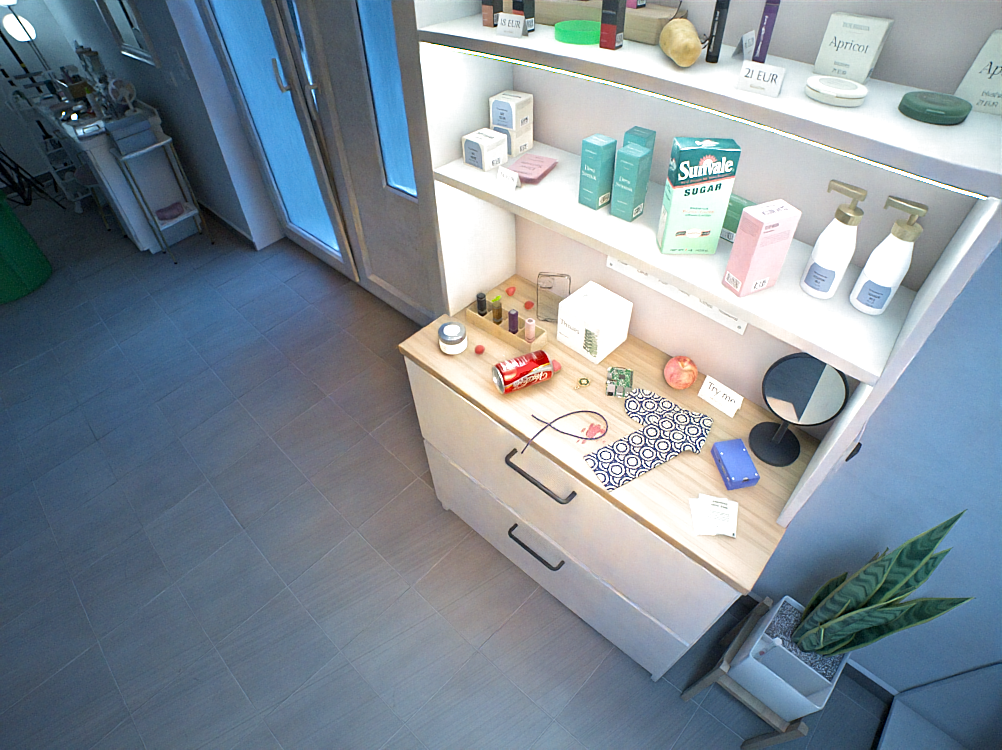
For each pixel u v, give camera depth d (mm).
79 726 1342
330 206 2373
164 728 1340
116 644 1501
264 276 2855
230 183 2747
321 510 1849
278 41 1813
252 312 2639
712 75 616
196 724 1349
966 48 550
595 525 1073
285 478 1945
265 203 2927
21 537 1762
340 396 2222
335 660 1487
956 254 528
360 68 1710
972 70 520
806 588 1320
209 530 1791
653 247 818
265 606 1602
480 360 1210
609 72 649
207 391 2265
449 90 953
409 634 1544
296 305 2661
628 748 1299
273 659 1485
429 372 1217
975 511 863
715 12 612
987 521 856
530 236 1305
